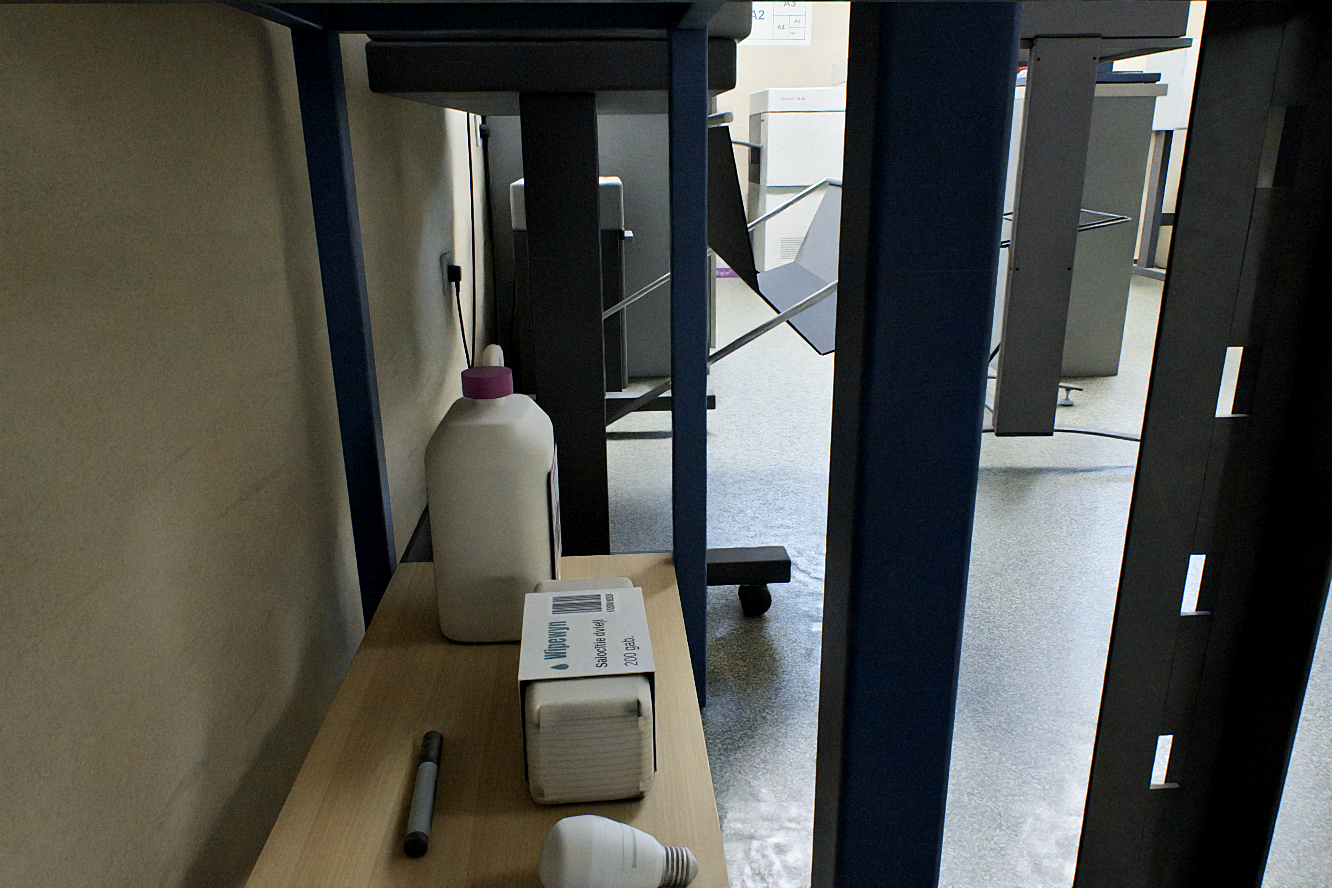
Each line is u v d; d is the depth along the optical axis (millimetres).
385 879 674
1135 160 2765
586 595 883
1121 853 249
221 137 858
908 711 321
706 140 1015
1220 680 234
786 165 4567
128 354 678
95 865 615
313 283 1116
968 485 296
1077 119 1918
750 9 1170
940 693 319
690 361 1088
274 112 1000
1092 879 251
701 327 1077
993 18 254
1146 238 4575
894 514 298
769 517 1885
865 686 317
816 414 2584
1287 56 189
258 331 934
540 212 1276
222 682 822
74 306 611
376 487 1109
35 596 560
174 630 736
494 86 1173
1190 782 243
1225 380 2892
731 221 1556
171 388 744
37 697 559
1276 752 222
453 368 2116
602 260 2480
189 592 764
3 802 525
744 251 1477
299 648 1025
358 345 1056
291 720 993
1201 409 211
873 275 274
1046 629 1446
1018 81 2863
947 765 329
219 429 833
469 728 846
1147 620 227
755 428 2465
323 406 1140
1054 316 2043
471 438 936
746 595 1482
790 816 1053
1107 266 2858
